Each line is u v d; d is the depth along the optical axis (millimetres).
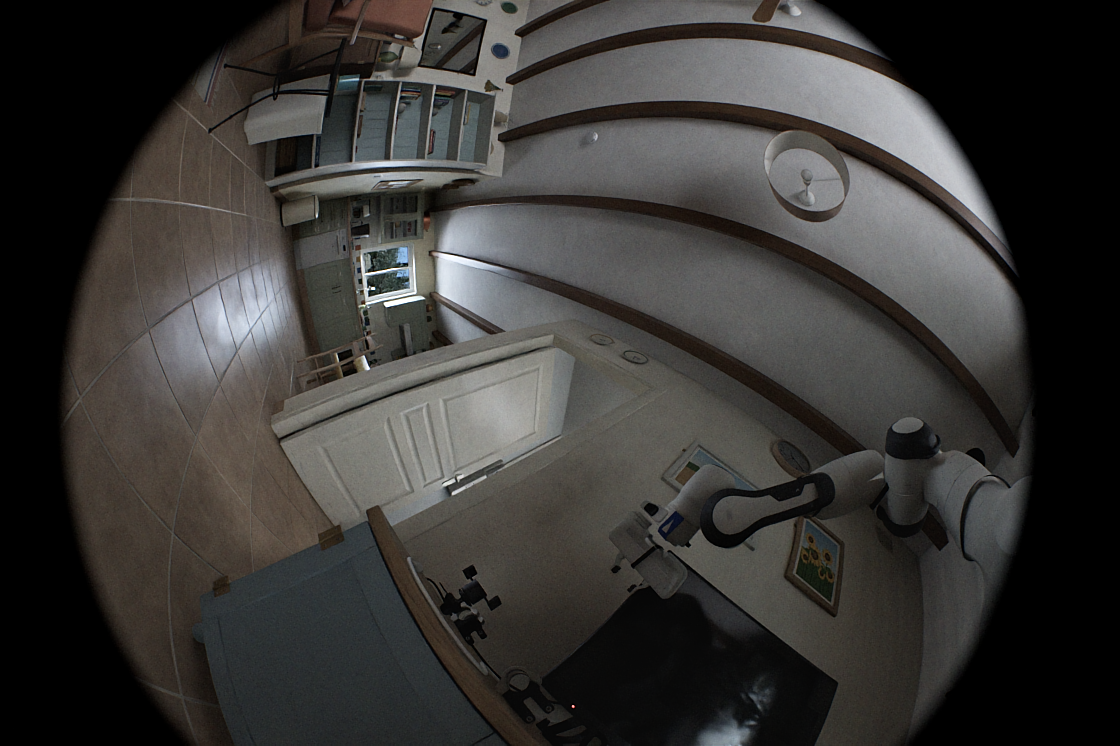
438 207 3545
